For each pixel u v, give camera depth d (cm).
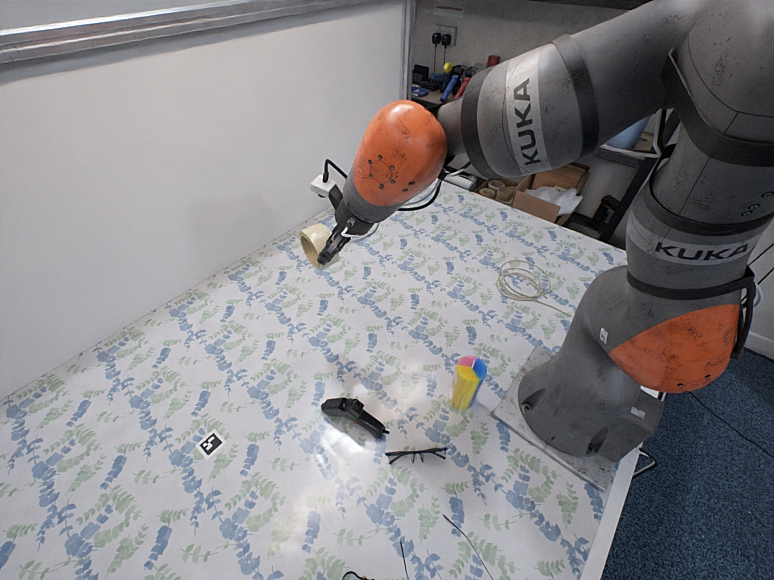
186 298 114.9
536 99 35.8
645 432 69.3
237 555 67.7
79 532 70.3
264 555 67.7
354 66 126.8
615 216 162.0
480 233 139.3
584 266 125.7
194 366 97.0
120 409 88.3
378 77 138.4
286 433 84.1
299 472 78.0
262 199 123.3
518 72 37.0
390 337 103.8
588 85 33.9
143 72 80.8
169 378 94.4
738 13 26.7
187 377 94.6
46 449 81.5
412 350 100.6
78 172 80.3
